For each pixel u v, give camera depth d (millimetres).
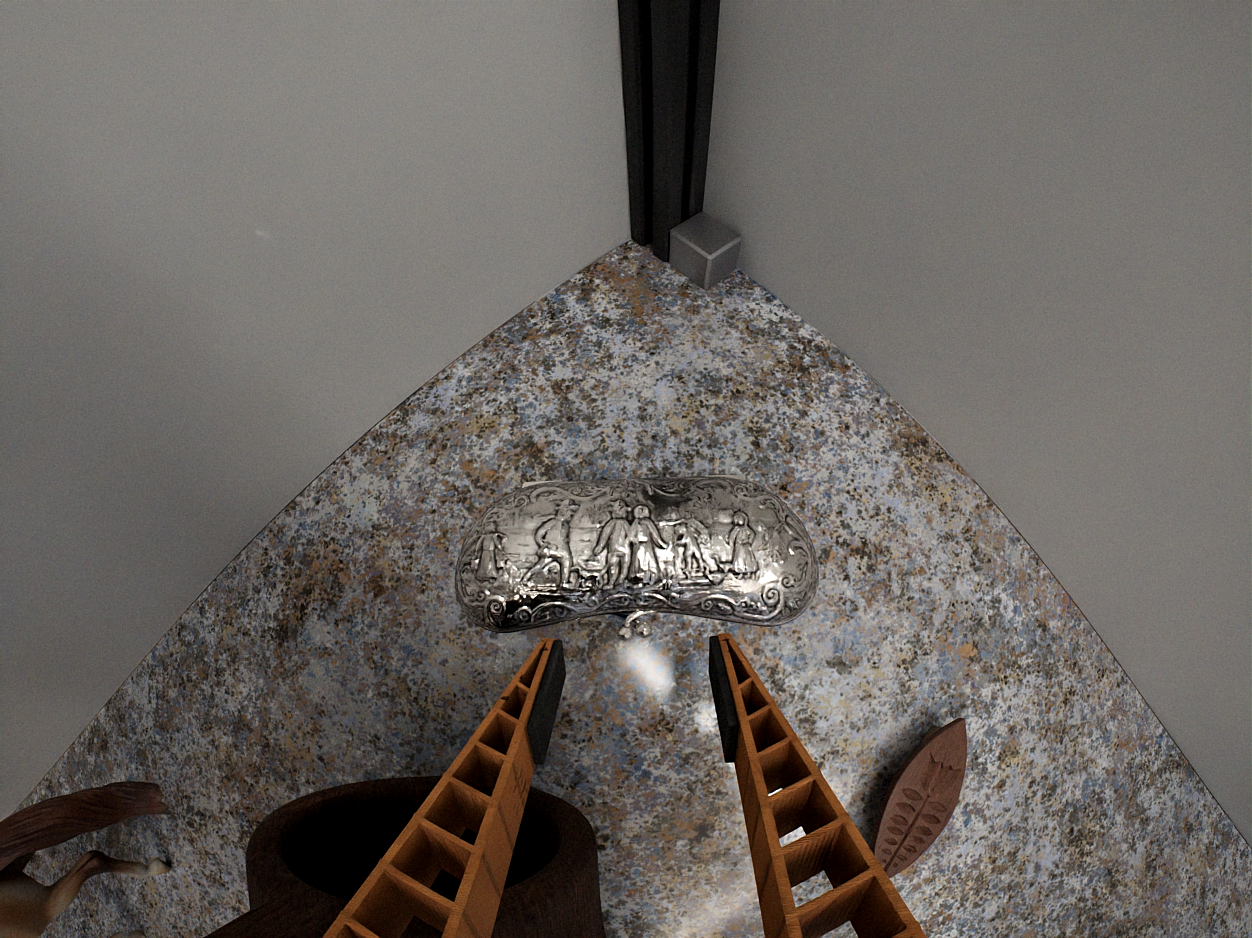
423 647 198
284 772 178
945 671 176
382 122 123
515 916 78
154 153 78
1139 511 122
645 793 172
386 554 213
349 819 132
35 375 85
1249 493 78
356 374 202
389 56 106
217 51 72
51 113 53
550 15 125
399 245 169
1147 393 99
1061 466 149
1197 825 120
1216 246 60
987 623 181
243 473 187
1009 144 94
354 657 197
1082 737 153
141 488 144
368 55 101
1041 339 128
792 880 53
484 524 192
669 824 166
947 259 144
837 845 53
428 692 191
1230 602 95
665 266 258
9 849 79
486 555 180
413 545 214
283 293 145
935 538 197
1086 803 140
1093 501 141
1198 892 107
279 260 135
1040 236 106
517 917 78
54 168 60
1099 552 149
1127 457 118
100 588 150
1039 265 112
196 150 87
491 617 181
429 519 217
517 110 153
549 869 96
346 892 120
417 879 54
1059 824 140
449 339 231
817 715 177
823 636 188
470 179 167
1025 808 146
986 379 163
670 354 238
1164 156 60
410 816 148
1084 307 106
